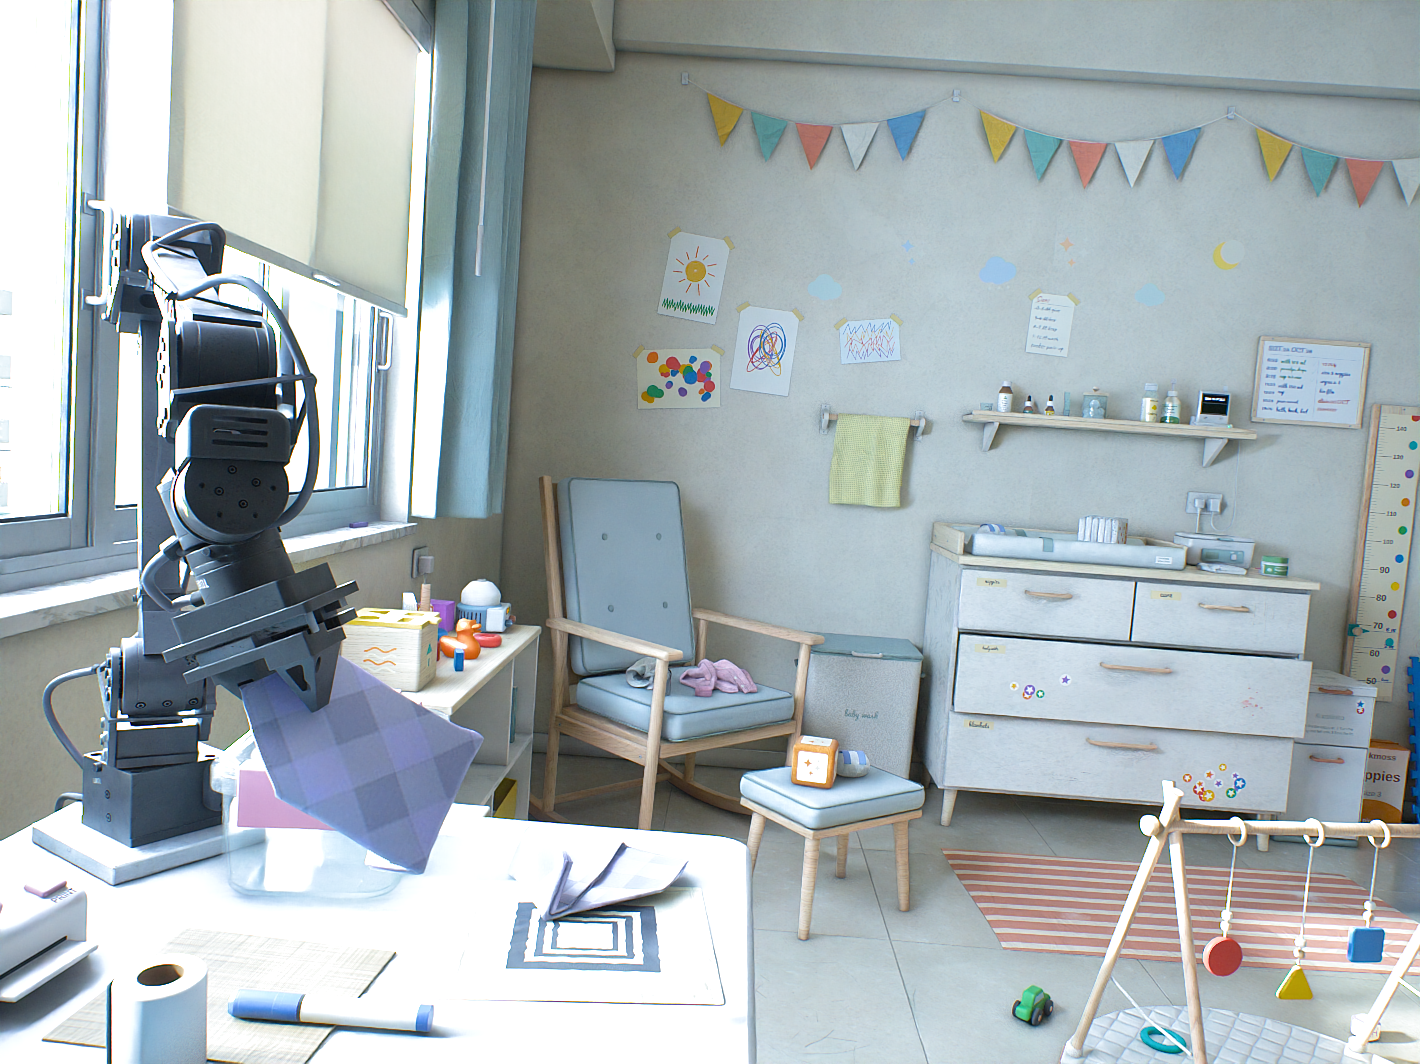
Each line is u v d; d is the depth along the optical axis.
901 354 3.819
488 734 2.647
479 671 2.334
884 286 3.803
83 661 1.407
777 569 3.889
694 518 3.884
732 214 3.800
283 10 1.883
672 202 3.804
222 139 1.704
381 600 2.596
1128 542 3.730
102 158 1.490
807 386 3.837
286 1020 0.721
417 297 2.710
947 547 3.550
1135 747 3.344
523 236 3.828
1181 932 1.814
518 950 0.850
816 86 3.759
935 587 3.727
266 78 1.838
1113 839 3.453
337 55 2.134
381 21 2.361
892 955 2.531
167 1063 0.637
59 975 0.766
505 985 0.795
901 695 3.527
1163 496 3.828
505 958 0.836
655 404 3.855
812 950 2.527
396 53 2.471
